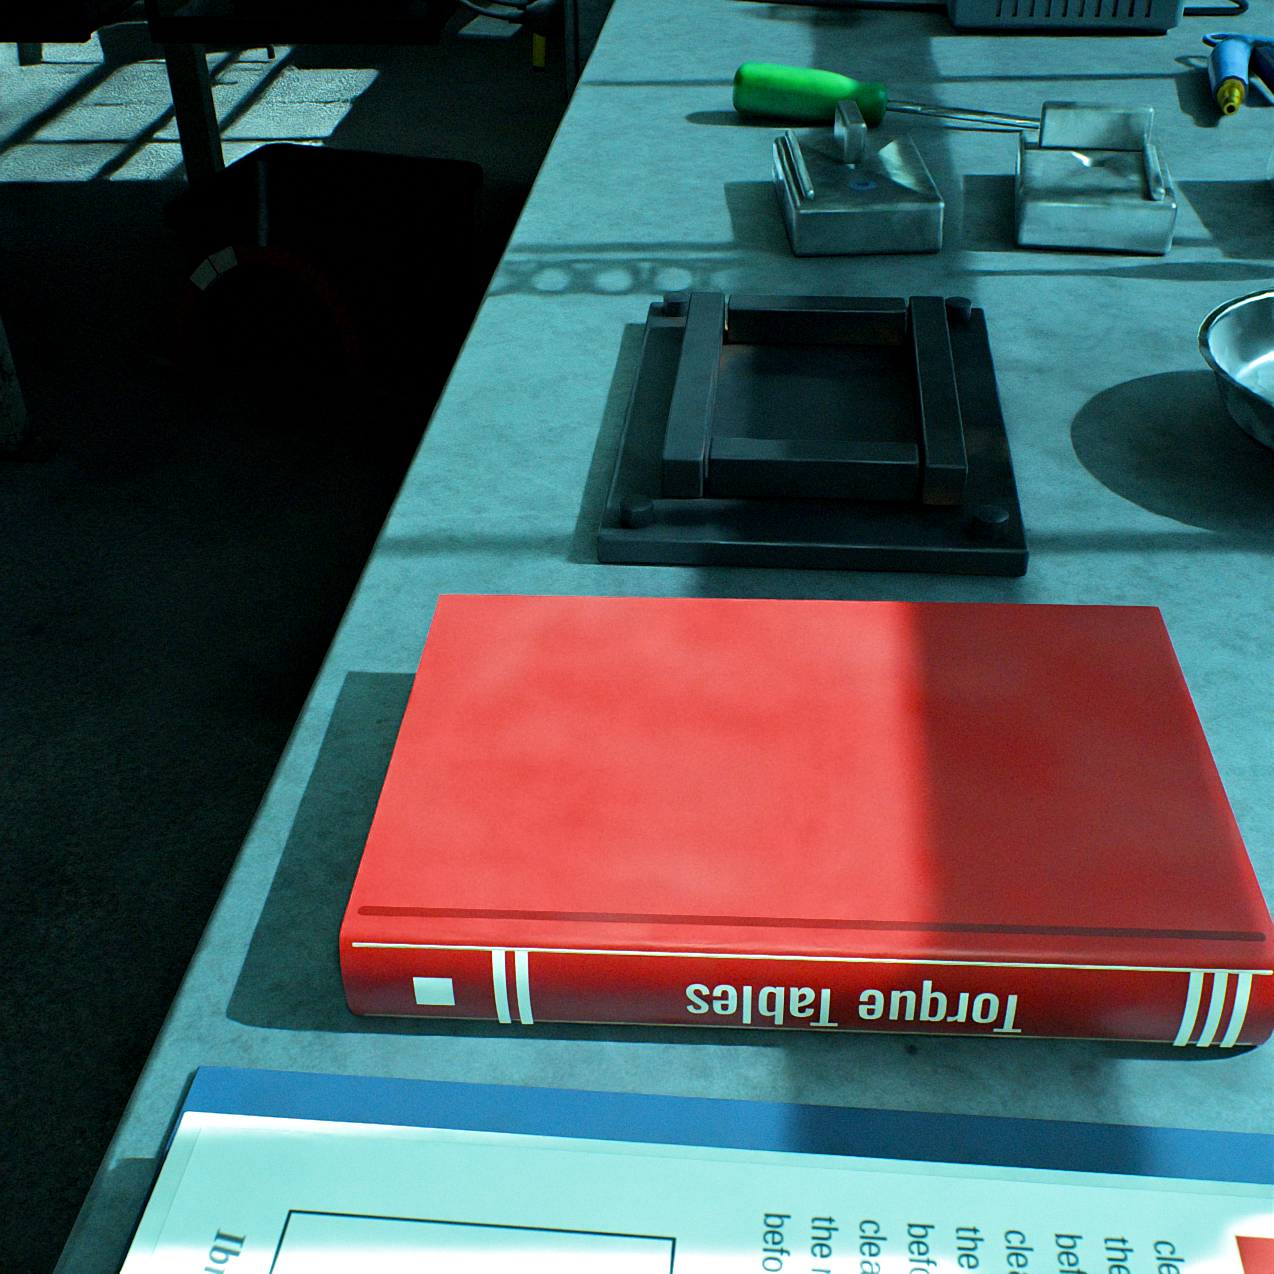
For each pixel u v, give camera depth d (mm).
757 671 495
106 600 2262
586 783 453
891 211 837
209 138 3271
